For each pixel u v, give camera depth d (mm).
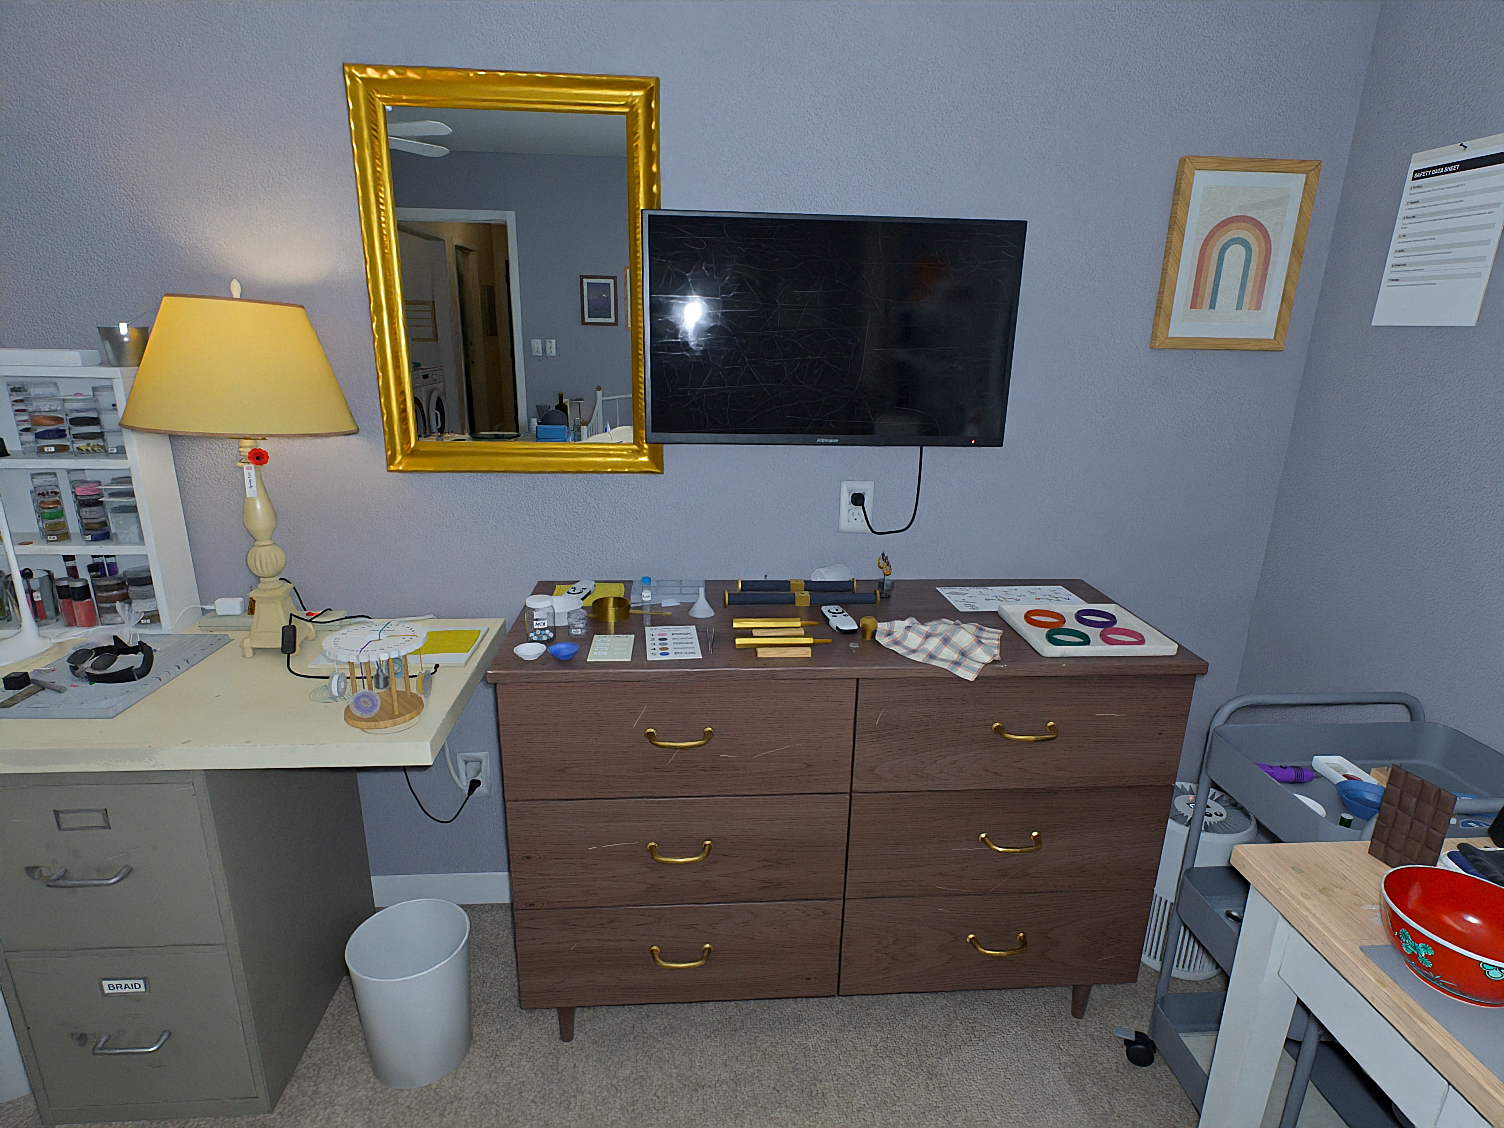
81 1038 1364
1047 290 1668
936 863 1484
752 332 1583
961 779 1436
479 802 1915
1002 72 1545
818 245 1546
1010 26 1523
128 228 1514
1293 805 1167
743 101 1527
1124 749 1443
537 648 1371
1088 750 1438
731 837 1436
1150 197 1630
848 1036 1639
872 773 1420
